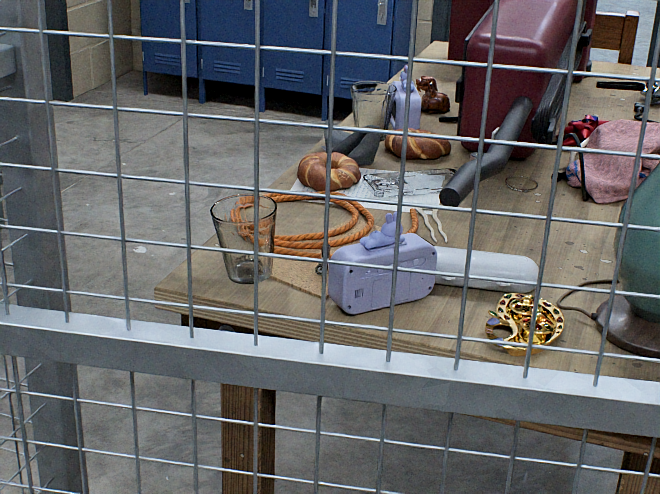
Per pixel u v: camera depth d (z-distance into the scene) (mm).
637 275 1080
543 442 2198
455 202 1305
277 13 4127
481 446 2177
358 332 1136
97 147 3869
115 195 3424
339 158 1568
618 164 1546
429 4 4273
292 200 1483
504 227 1422
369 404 2312
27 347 737
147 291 2785
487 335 1111
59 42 4292
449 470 2095
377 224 1415
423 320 1162
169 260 2972
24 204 917
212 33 4269
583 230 1423
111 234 3127
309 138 4061
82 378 2365
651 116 1962
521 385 680
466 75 1636
